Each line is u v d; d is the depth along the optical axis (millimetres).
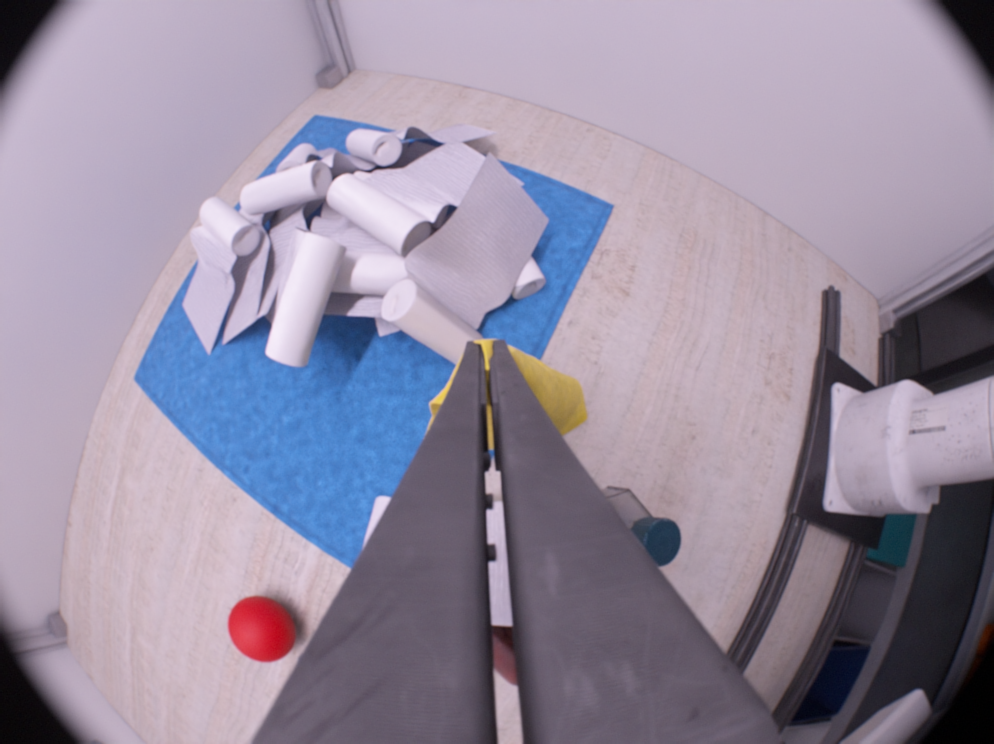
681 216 355
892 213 235
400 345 305
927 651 301
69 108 117
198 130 285
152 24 144
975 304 543
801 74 194
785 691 206
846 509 238
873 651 503
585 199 351
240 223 253
